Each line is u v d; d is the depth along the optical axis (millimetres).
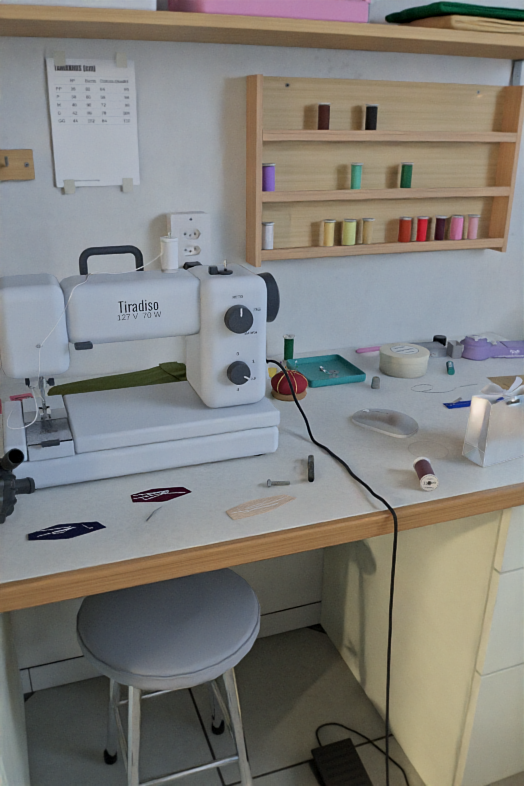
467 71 1416
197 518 892
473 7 1137
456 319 1630
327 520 892
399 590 1390
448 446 1093
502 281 1637
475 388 1327
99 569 789
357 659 1625
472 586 1148
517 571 1090
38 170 1207
